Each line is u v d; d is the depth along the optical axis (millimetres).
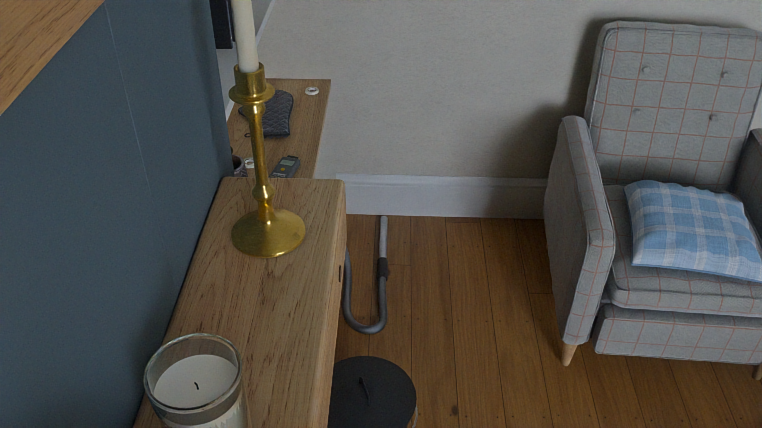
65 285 487
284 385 653
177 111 732
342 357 2289
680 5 2287
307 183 908
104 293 555
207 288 754
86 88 512
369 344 2334
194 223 808
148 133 647
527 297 2511
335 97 2562
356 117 2613
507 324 2407
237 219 848
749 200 2281
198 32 800
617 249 2084
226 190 895
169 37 698
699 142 2331
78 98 499
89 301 527
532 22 2349
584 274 1934
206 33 834
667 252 1951
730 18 2307
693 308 1959
